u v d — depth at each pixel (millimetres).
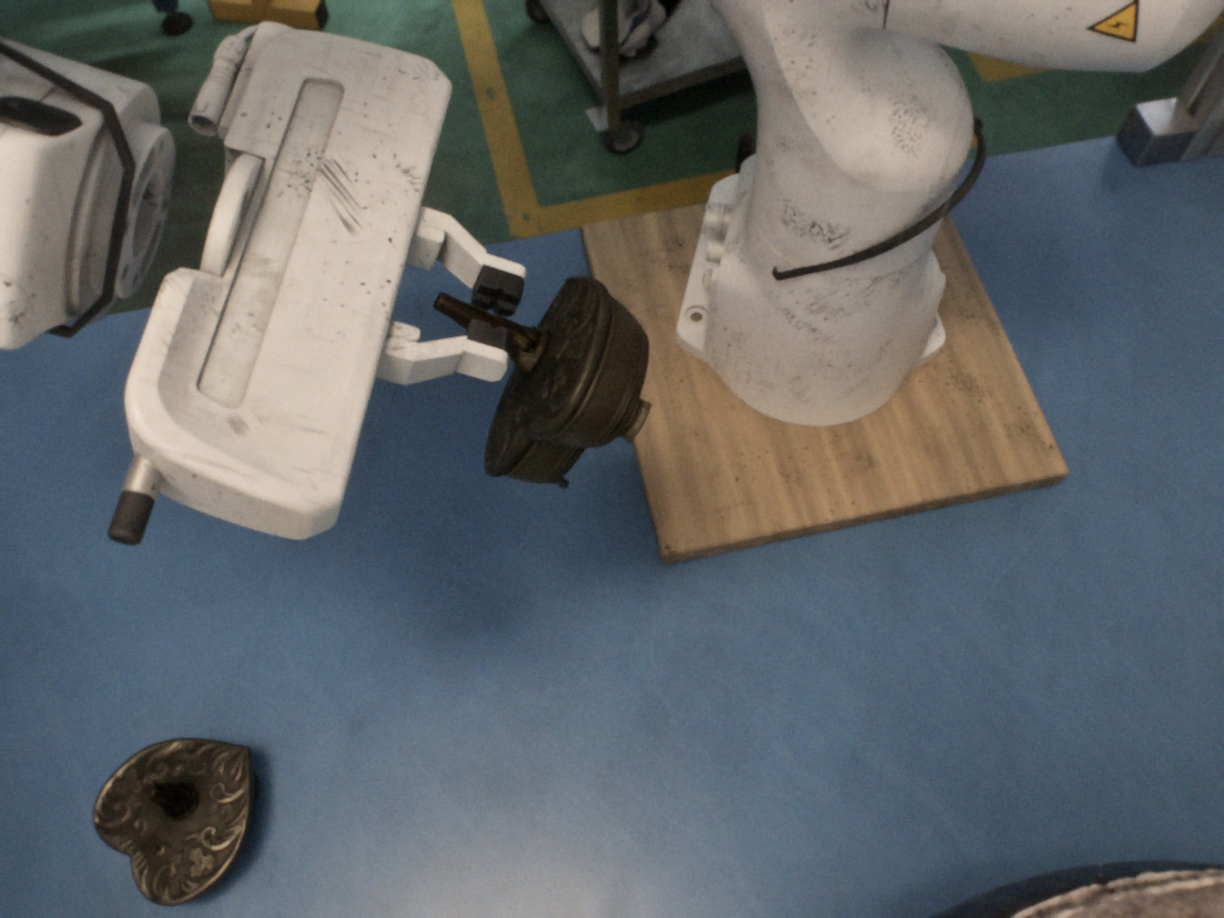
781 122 489
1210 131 773
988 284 751
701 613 640
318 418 336
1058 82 1906
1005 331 732
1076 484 674
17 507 687
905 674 619
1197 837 571
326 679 627
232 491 320
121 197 325
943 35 416
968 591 642
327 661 632
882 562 653
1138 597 637
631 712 613
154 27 2042
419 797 593
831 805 585
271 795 595
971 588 643
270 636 640
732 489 659
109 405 722
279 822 588
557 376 382
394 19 2031
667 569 654
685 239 754
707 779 594
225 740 611
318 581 657
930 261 623
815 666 623
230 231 338
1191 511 663
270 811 591
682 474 665
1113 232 771
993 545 656
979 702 610
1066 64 409
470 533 669
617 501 677
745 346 655
